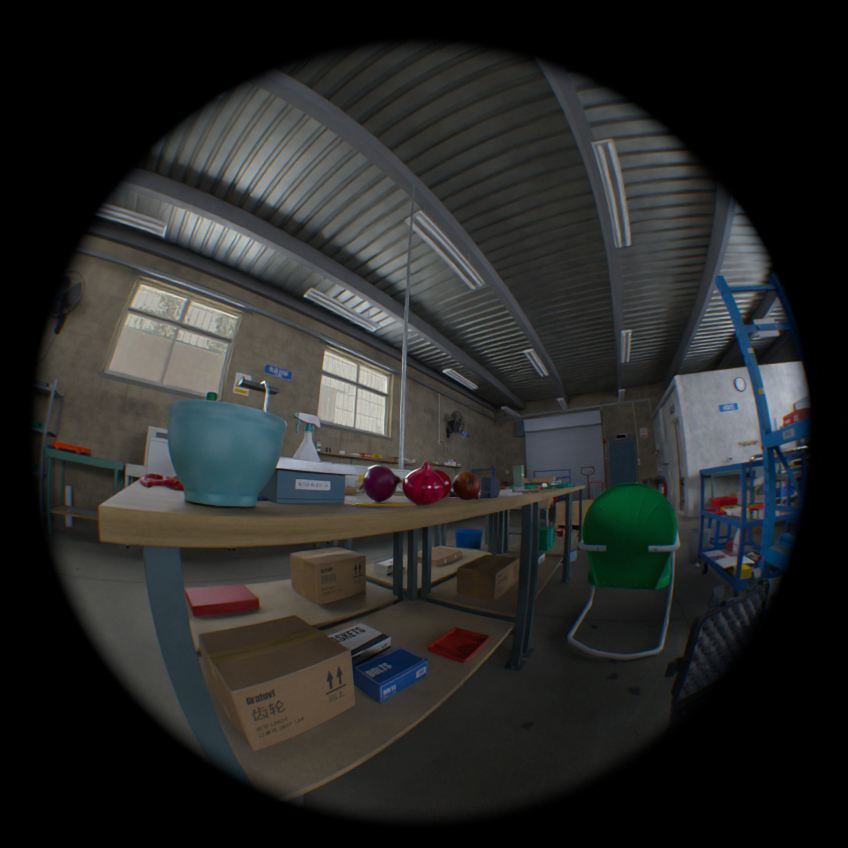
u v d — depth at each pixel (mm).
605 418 7842
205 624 705
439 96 1164
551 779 274
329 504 454
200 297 2844
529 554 1000
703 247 1898
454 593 1404
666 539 828
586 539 1124
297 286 3838
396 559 1406
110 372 1890
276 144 1456
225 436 235
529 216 2472
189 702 127
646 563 891
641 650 755
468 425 8631
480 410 9480
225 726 283
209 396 768
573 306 4088
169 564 170
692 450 3657
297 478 424
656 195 1582
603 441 7759
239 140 1276
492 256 3238
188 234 2213
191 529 177
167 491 309
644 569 899
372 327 3922
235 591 1002
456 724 585
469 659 747
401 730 413
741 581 659
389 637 835
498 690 757
